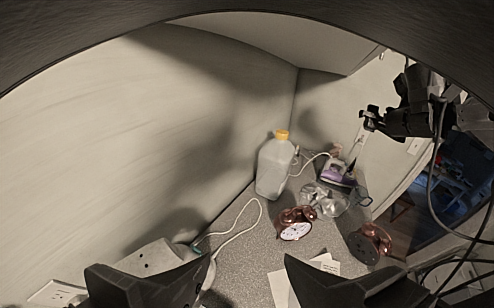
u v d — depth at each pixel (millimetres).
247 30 175
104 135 108
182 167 247
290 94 675
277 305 199
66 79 50
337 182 543
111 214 132
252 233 378
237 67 273
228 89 280
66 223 68
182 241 311
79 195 87
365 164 655
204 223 386
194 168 278
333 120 682
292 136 905
